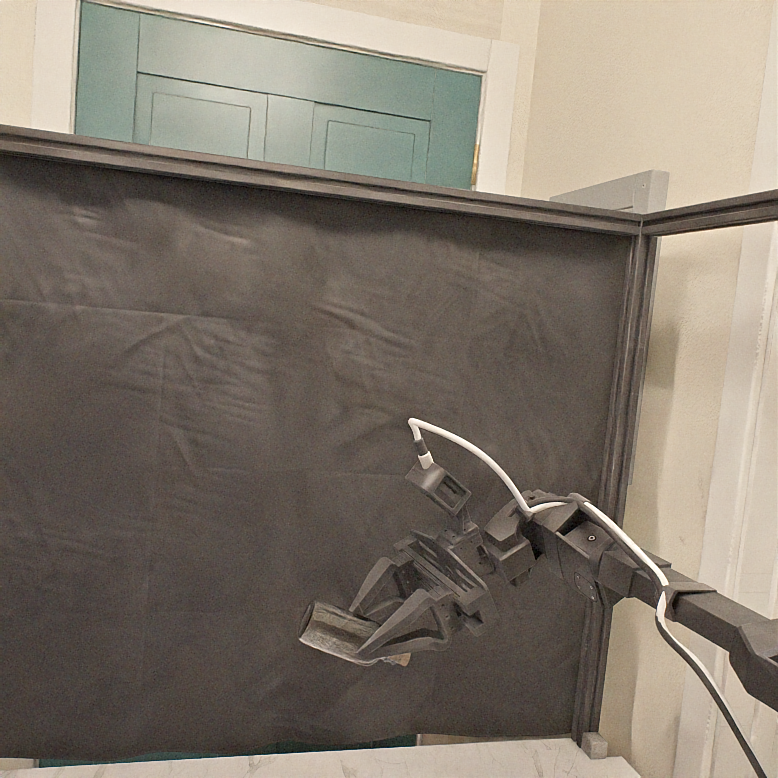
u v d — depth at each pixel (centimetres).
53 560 101.1
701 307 115.5
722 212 95.4
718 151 114.2
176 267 100.4
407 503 112.0
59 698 102.9
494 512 115.8
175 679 106.6
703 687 107.4
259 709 109.6
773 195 86.2
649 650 122.2
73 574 101.7
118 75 155.2
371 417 108.9
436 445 112.8
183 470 103.7
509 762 112.6
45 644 102.0
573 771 111.9
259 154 164.7
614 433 114.4
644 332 113.2
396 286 107.7
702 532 112.0
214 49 159.5
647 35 134.1
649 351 127.4
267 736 111.2
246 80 161.7
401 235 107.1
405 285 107.9
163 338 100.8
